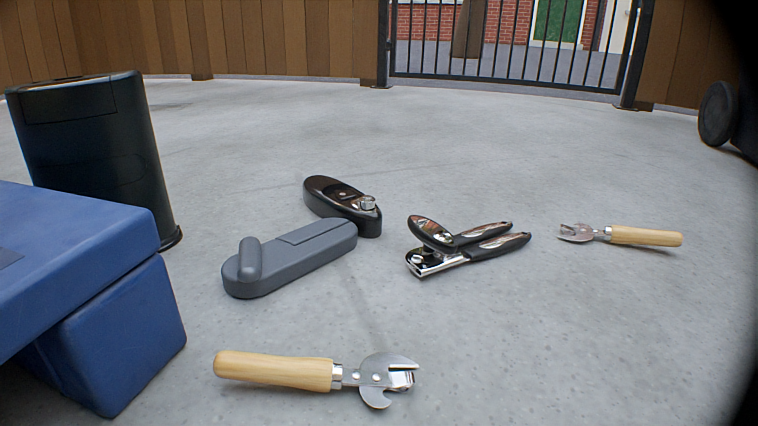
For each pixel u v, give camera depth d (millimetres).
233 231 541
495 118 1192
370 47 1704
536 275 441
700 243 498
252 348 344
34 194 307
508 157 837
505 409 284
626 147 931
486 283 429
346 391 303
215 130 1071
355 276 442
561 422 270
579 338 348
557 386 300
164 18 2014
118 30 2160
